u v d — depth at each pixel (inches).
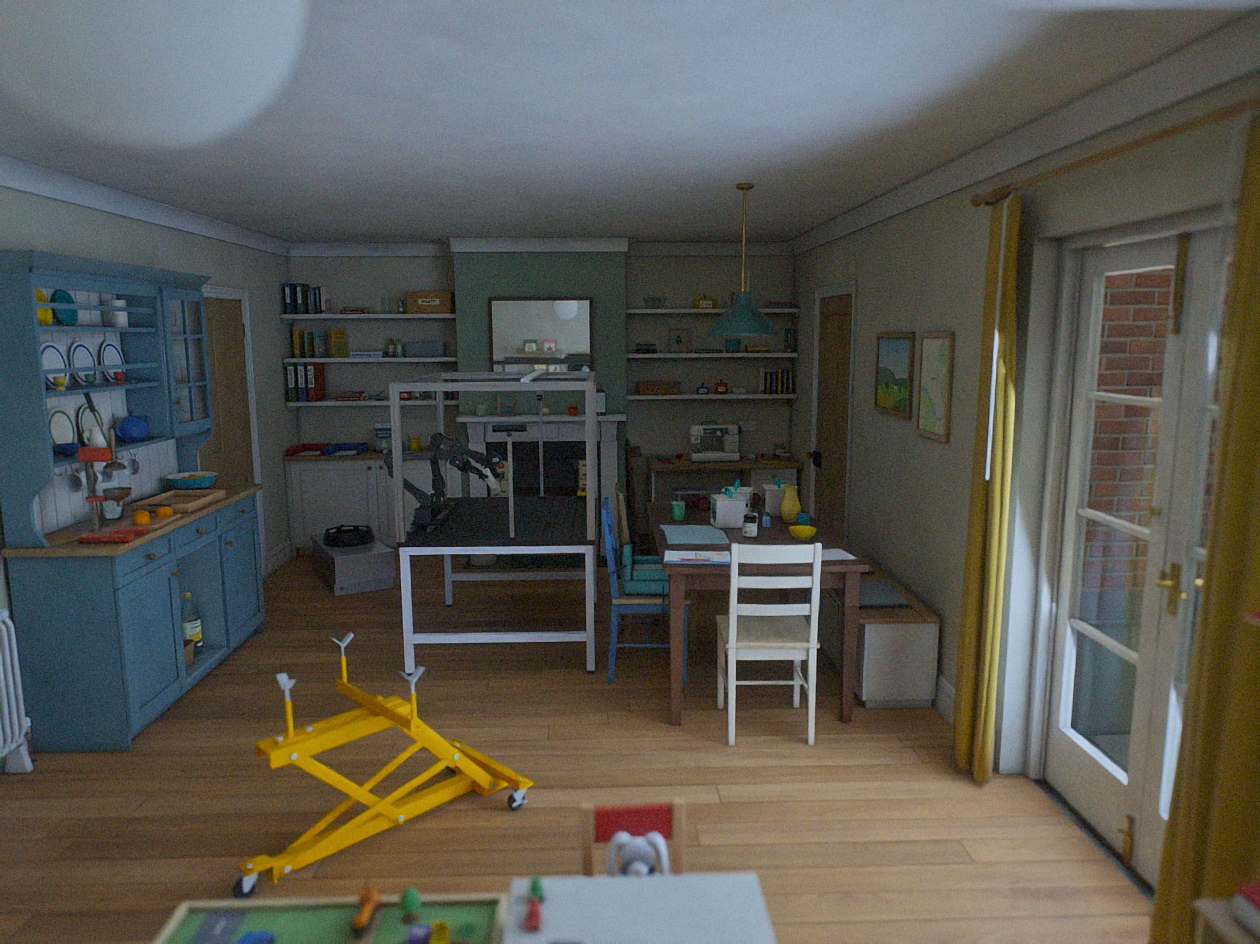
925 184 162.04
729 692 146.82
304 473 269.35
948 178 152.75
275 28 34.38
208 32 32.00
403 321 276.42
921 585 170.51
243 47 33.41
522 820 125.36
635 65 93.09
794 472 269.88
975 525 131.21
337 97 105.05
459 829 123.18
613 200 187.35
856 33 83.46
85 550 140.42
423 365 278.76
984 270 141.30
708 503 196.00
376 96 104.69
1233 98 85.66
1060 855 116.35
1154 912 90.07
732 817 125.87
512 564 263.98
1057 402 126.98
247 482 240.49
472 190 173.42
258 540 201.06
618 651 191.84
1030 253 126.20
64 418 155.20
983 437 128.97
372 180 161.63
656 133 124.78
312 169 150.61
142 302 173.26
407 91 102.60
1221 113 80.96
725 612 218.26
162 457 190.67
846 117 116.05
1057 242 125.15
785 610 144.18
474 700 166.54
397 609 221.92
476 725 155.96
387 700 121.75
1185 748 85.57
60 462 143.01
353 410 280.27
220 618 183.51
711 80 98.75
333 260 272.82
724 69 94.65
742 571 149.61
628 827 90.13
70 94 32.25
